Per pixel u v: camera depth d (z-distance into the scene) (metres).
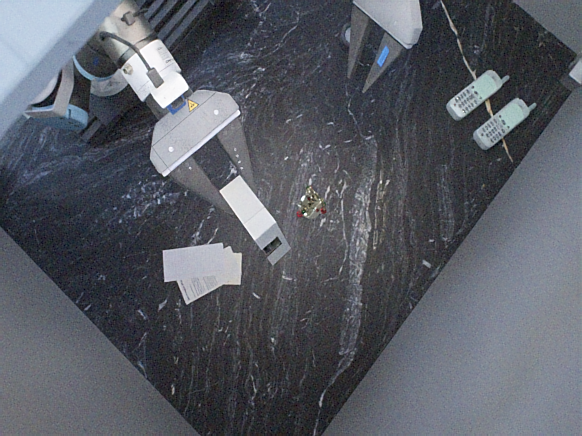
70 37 0.184
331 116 0.939
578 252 0.491
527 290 0.533
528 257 0.591
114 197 0.915
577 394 0.350
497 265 0.664
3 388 0.537
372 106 0.942
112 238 0.903
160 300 0.886
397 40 0.585
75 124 0.737
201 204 0.913
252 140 0.931
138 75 0.489
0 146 1.689
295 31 0.965
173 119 0.520
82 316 0.867
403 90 0.947
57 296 0.853
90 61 0.543
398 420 0.601
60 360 0.683
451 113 0.933
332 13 0.971
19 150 0.928
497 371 0.471
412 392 0.622
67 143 0.930
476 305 0.632
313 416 0.856
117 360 0.833
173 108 0.464
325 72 0.952
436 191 0.917
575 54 0.958
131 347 0.874
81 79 0.723
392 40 0.586
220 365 0.869
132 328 0.879
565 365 0.385
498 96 0.945
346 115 0.939
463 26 0.967
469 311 0.640
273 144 0.930
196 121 0.528
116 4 0.194
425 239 0.903
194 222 0.908
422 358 0.674
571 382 0.365
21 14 0.179
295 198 0.915
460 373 0.539
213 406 0.859
